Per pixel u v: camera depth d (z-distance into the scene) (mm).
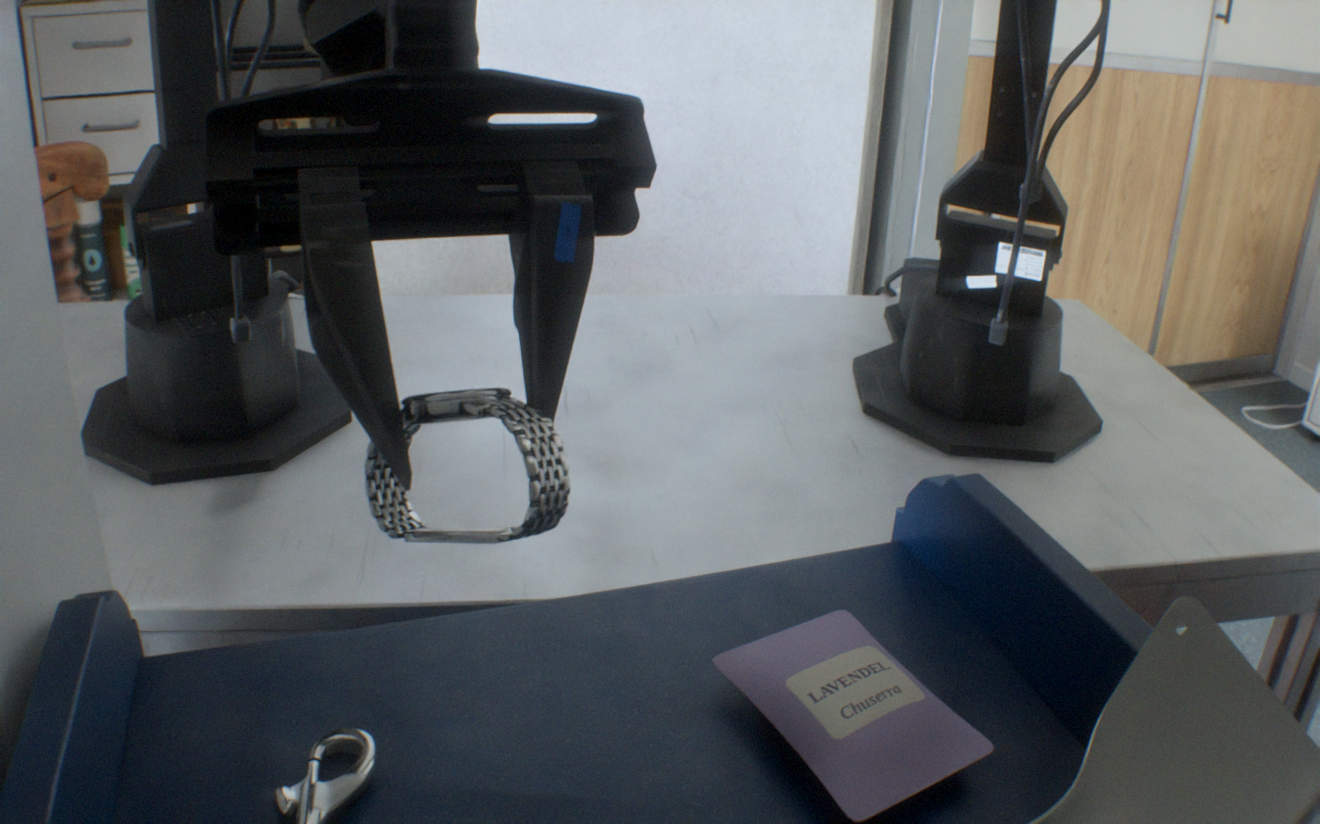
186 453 672
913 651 456
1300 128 2497
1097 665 394
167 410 678
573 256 313
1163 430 817
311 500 649
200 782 358
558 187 328
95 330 872
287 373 727
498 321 937
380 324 290
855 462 739
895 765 369
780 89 1284
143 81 1735
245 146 303
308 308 326
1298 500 723
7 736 319
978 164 758
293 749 378
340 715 397
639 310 981
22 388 375
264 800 354
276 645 431
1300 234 2648
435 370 836
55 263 1168
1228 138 2418
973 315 778
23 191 390
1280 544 666
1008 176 750
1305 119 2492
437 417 293
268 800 354
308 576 577
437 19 319
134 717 383
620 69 1352
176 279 678
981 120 2149
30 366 388
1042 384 789
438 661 431
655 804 369
